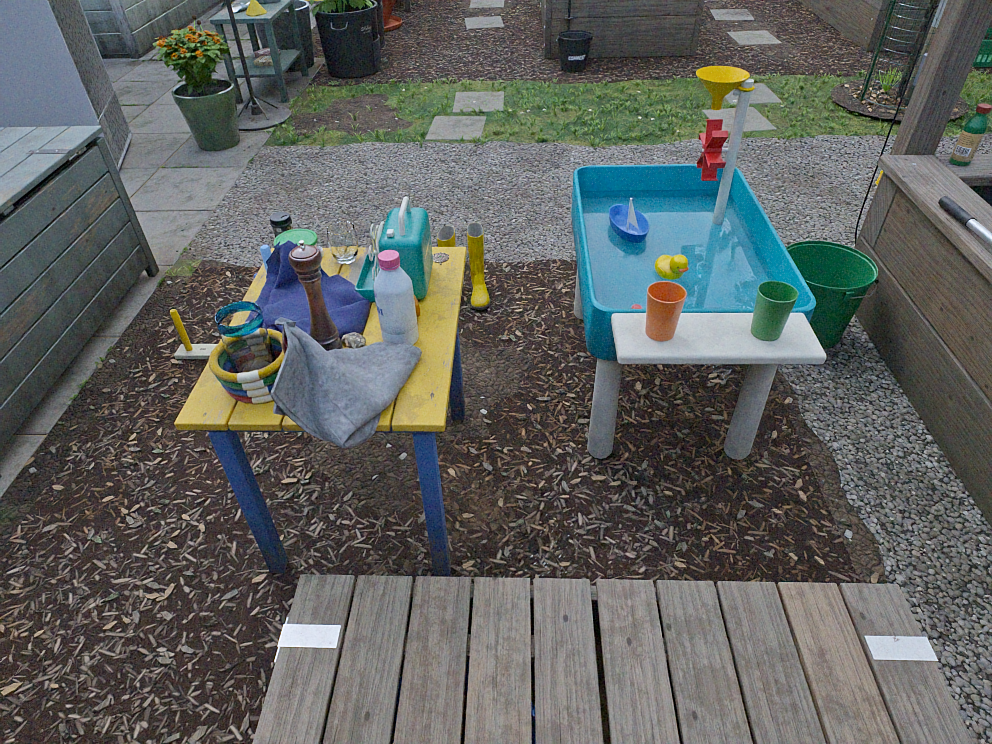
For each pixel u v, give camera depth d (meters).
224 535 1.607
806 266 2.121
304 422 1.137
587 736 0.995
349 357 1.229
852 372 1.980
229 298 2.382
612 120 3.563
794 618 1.126
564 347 2.113
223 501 1.686
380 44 4.691
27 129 2.174
